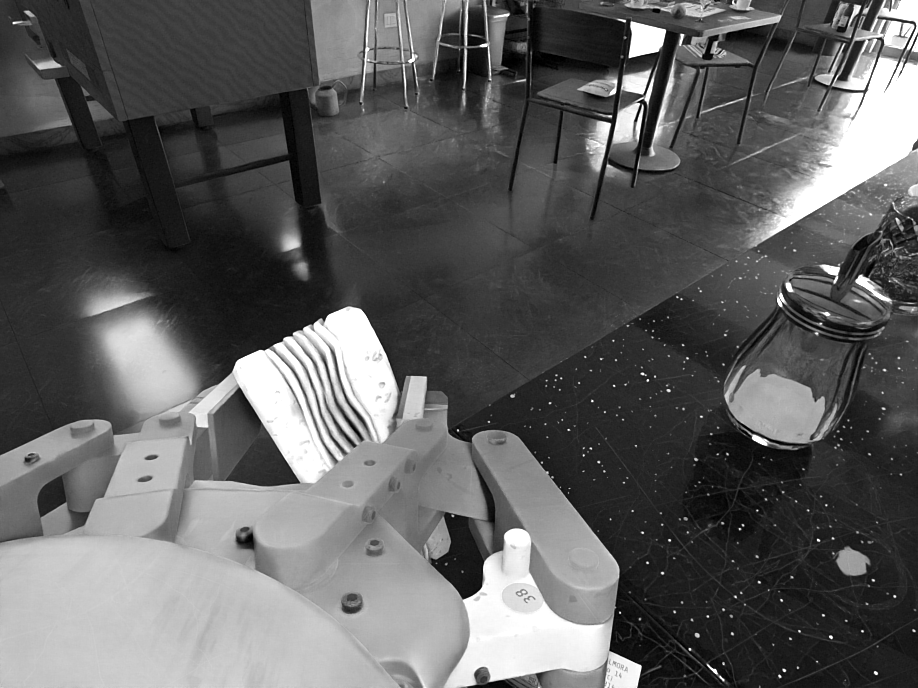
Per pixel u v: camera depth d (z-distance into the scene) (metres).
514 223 2.647
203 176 2.299
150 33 1.883
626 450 0.433
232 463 0.170
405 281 2.250
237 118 3.535
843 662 0.322
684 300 0.587
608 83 2.632
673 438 0.444
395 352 1.925
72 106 2.907
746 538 0.379
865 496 0.409
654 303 2.203
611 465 0.421
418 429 0.146
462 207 2.748
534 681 0.307
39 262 2.250
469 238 2.525
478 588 0.346
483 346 1.967
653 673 0.313
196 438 0.147
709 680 0.312
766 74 4.803
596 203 2.662
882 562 0.370
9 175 2.818
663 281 2.323
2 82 2.844
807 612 0.343
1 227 2.441
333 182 2.902
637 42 4.713
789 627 0.335
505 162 3.181
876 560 0.371
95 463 0.138
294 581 0.090
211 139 3.265
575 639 0.096
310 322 2.031
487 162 3.171
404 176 2.989
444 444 0.146
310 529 0.093
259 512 0.112
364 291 2.187
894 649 0.328
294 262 2.322
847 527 0.389
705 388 0.488
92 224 2.490
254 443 1.607
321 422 0.175
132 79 1.916
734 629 0.333
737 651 0.324
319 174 2.968
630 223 2.691
